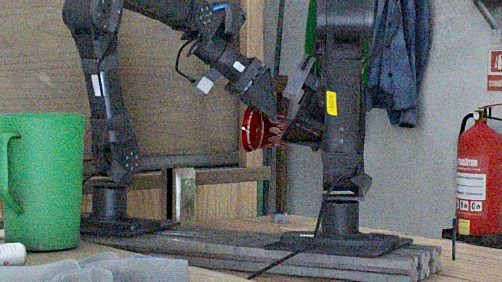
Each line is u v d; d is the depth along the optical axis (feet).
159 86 8.603
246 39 8.944
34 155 6.174
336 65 6.368
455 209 15.263
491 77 14.741
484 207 14.305
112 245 7.067
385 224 16.214
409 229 15.882
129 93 8.454
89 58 7.146
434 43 15.435
